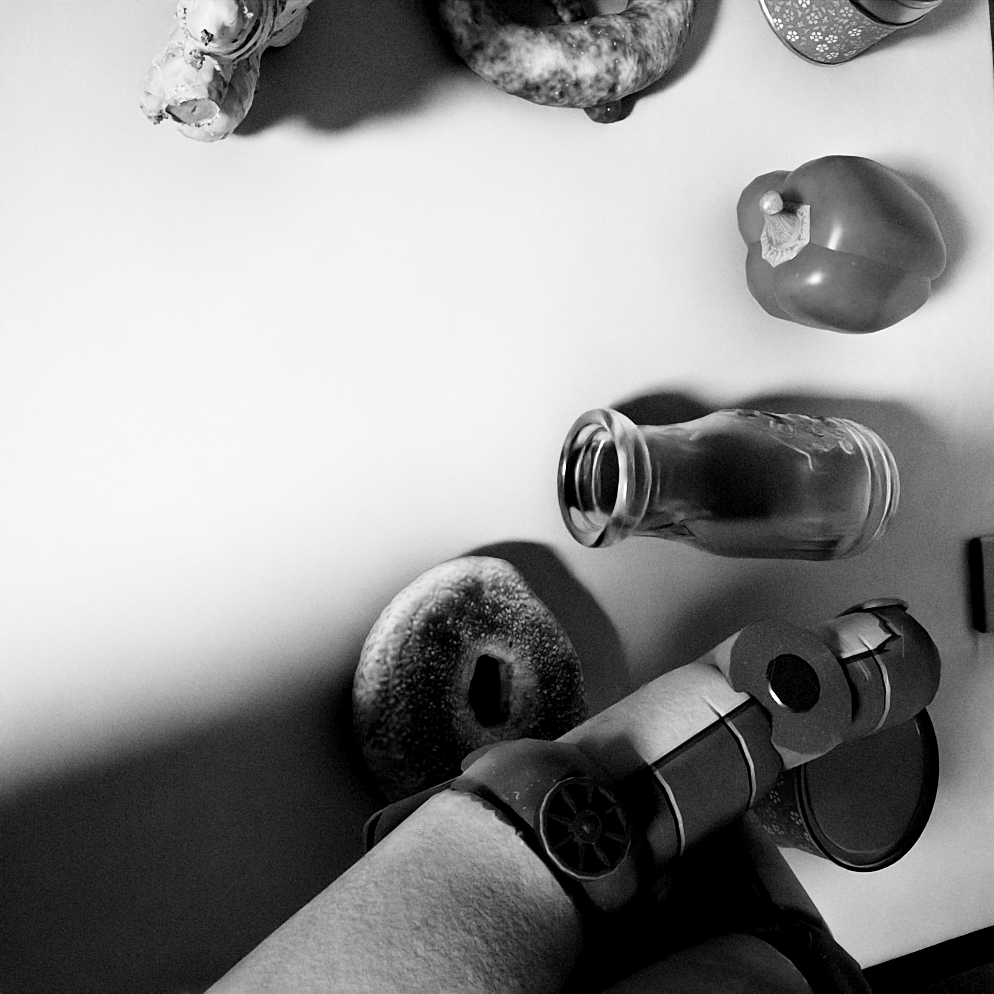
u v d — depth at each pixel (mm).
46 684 309
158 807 321
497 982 135
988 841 504
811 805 376
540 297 402
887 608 220
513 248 398
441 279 382
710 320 443
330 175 364
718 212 449
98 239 325
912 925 475
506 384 392
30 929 302
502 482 388
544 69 384
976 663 509
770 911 167
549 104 399
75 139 324
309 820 344
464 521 379
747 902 168
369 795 354
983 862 502
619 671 408
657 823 168
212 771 330
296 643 346
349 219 366
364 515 361
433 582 347
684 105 444
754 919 164
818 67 486
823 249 398
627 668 409
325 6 367
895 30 464
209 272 341
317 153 362
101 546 319
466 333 385
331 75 367
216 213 343
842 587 469
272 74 356
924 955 713
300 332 354
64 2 325
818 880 450
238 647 337
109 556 320
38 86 319
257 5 253
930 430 505
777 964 147
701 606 430
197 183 341
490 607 356
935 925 483
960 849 494
